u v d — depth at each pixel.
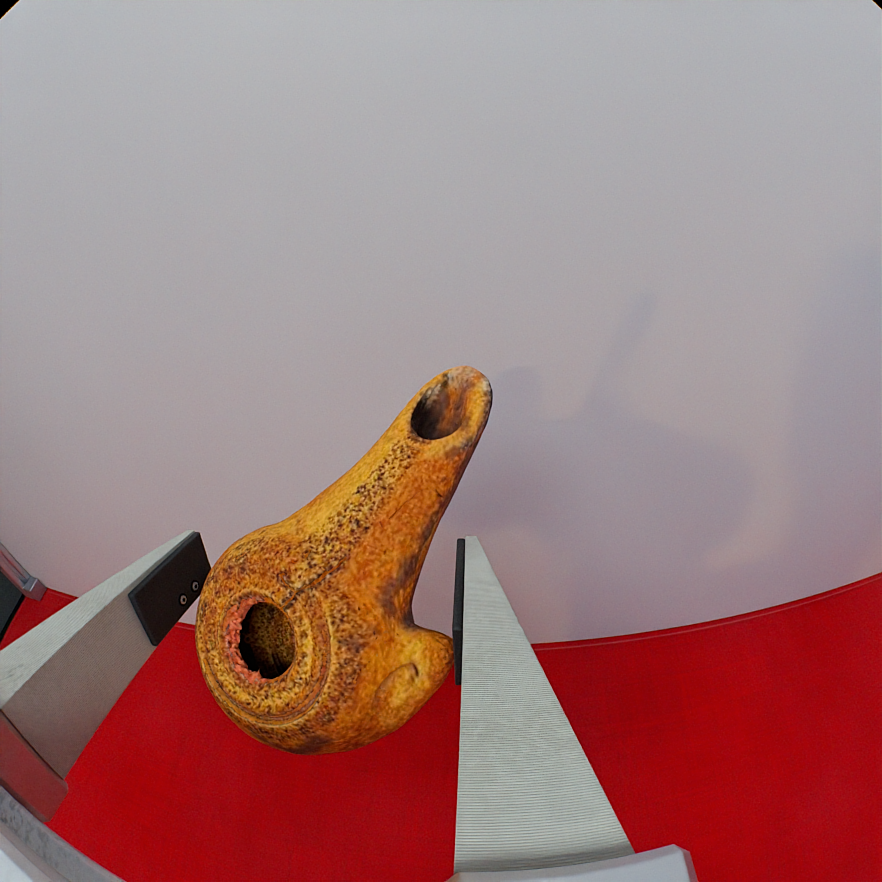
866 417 0.170
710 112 0.097
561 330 0.163
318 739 0.074
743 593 0.291
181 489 0.239
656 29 0.079
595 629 0.322
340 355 0.175
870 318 0.133
